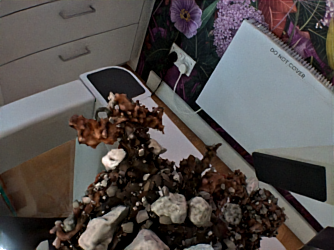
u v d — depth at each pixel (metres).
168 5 1.153
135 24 1.247
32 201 0.955
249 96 0.969
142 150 0.074
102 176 0.075
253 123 1.010
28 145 0.171
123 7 1.106
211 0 0.999
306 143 0.891
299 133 0.894
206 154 0.087
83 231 0.069
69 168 1.077
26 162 1.035
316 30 0.784
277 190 1.189
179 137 0.184
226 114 1.082
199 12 1.061
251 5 0.901
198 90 1.253
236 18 0.963
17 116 0.156
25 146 0.170
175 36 1.205
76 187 0.336
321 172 0.079
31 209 0.937
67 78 1.185
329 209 0.926
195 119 1.335
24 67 0.958
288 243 1.169
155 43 1.315
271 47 0.831
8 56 0.863
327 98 0.773
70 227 0.069
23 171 1.010
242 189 0.091
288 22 0.839
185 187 0.075
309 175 0.083
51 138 0.184
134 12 1.179
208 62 1.141
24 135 0.161
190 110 1.332
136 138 0.076
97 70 0.200
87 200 0.074
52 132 0.179
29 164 1.034
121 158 0.078
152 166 0.075
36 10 0.814
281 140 0.957
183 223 0.071
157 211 0.068
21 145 0.166
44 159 1.066
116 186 0.072
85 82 0.189
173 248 0.068
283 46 0.839
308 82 0.796
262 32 0.837
